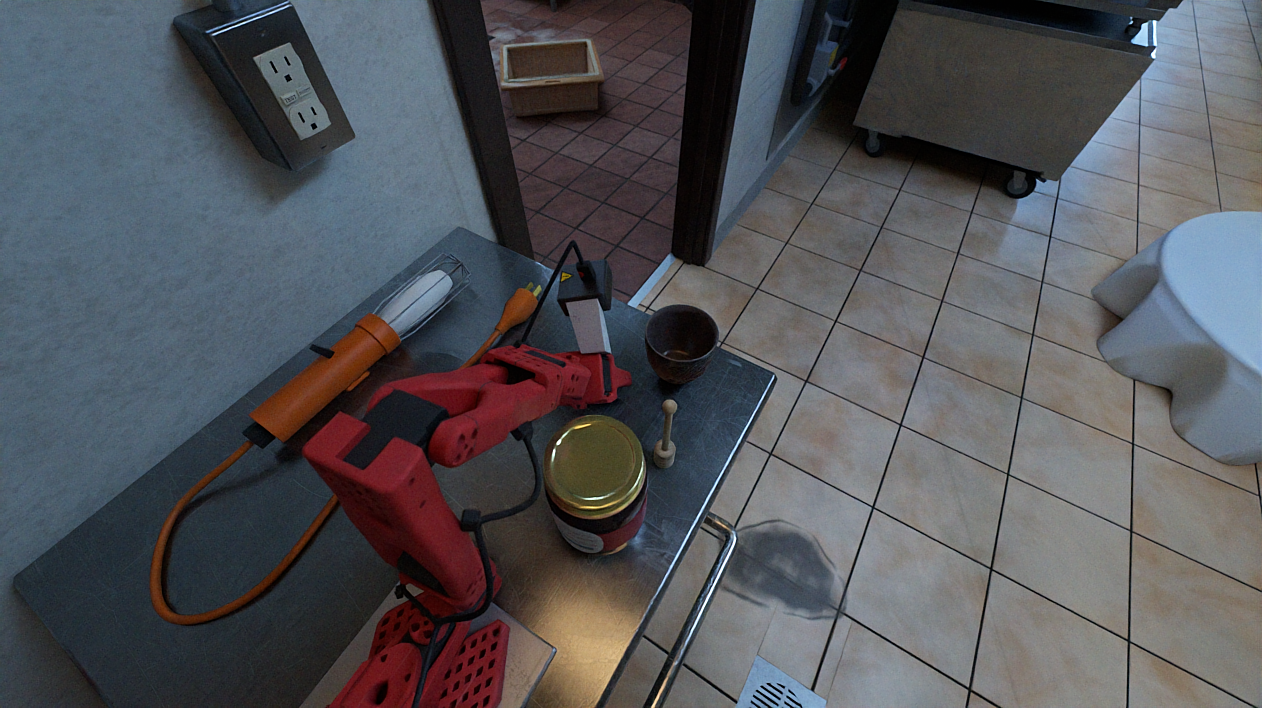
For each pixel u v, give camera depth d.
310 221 0.532
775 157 2.225
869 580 1.260
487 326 0.590
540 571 0.426
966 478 1.420
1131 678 1.133
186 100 0.401
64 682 0.519
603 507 0.330
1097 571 1.269
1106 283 1.789
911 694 1.117
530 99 2.555
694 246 1.878
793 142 2.413
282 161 0.443
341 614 0.407
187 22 0.366
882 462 1.451
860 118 2.244
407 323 0.560
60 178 0.360
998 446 1.479
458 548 0.263
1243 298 1.475
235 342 0.519
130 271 0.418
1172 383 1.562
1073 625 1.197
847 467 1.442
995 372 1.638
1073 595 1.236
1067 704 1.104
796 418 1.539
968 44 1.864
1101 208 2.145
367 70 0.515
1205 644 1.172
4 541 0.423
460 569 0.274
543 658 0.379
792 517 1.356
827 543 1.314
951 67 1.939
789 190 2.233
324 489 0.471
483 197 0.743
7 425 0.393
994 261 1.952
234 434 0.506
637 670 1.147
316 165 0.512
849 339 1.723
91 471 0.457
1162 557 1.289
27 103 0.332
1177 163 2.342
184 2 0.376
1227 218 1.695
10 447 0.400
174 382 0.485
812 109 2.465
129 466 0.483
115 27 0.351
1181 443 1.481
